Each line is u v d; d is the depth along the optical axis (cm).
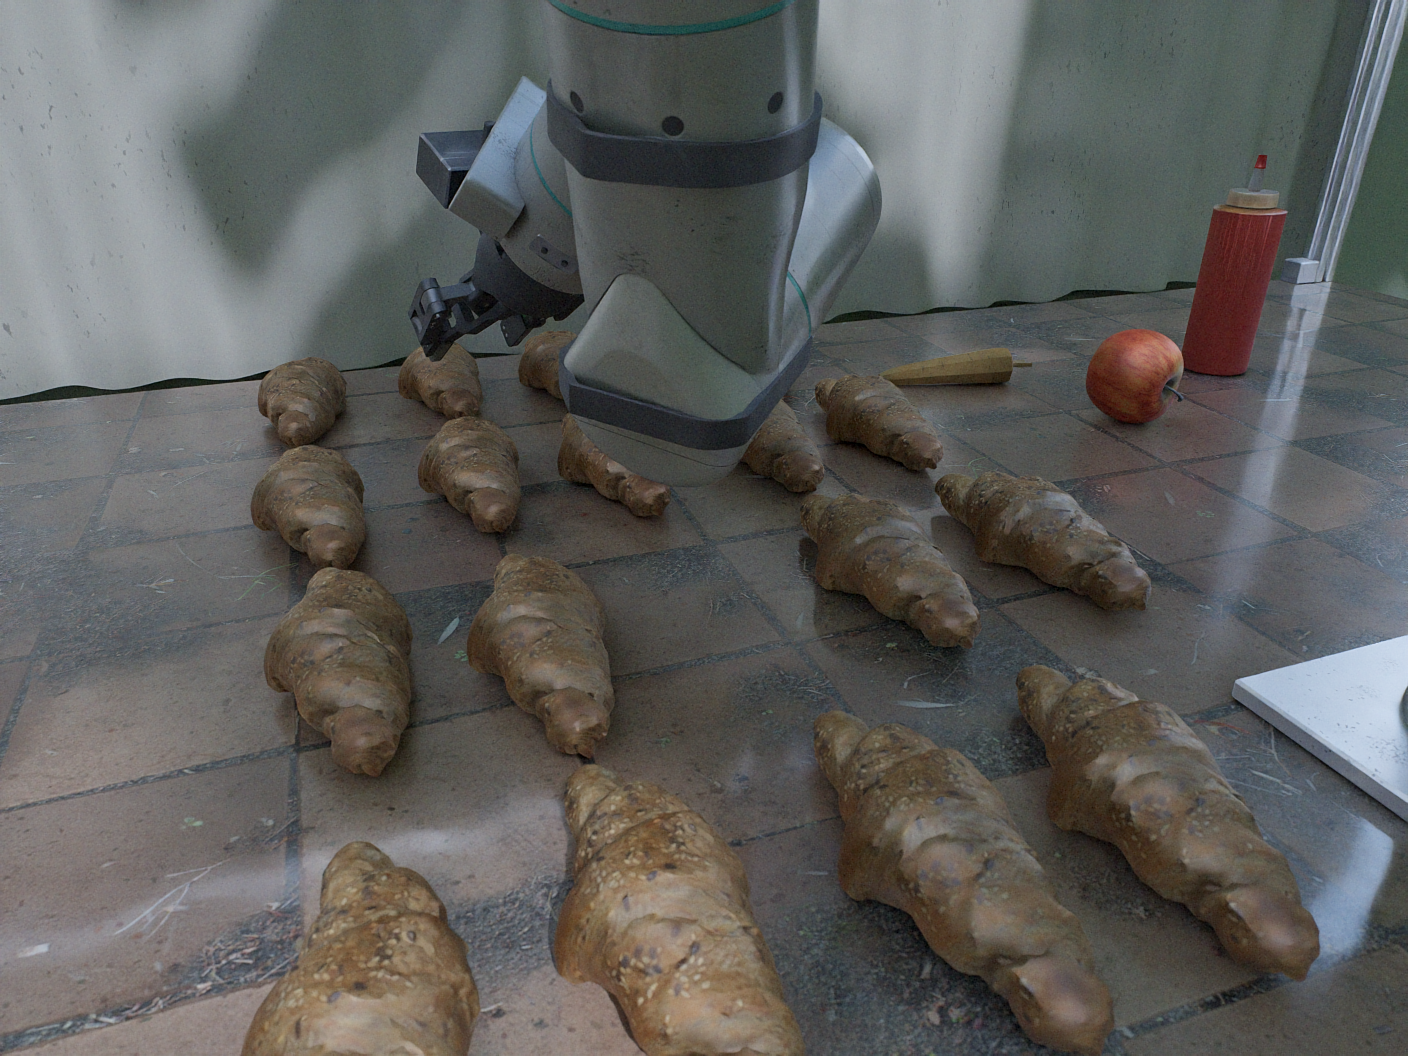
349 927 30.3
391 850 38.4
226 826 39.5
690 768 42.7
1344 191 121.2
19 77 75.5
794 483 66.3
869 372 92.1
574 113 37.0
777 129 37.0
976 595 55.9
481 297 67.5
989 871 32.4
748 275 41.5
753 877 37.2
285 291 89.1
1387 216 138.8
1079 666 49.7
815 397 85.8
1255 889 33.1
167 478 69.8
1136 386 76.4
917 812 34.0
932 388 88.1
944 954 32.5
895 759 37.4
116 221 82.4
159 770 42.4
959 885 32.4
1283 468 72.4
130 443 75.6
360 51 83.7
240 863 37.7
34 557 59.3
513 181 57.4
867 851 34.4
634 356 43.8
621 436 49.0
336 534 56.3
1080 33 103.9
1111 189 116.6
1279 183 123.4
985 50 102.2
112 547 60.5
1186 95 111.6
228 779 41.9
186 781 41.8
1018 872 32.6
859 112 101.8
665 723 45.4
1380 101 117.2
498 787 41.6
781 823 39.8
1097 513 65.5
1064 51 104.7
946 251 111.4
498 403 84.0
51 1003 32.3
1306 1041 31.3
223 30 79.6
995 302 121.5
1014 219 112.8
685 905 30.5
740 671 49.2
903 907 34.4
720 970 29.3
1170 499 67.5
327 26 81.0
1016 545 56.6
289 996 27.5
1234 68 115.0
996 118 104.9
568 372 47.0
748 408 46.0
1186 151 115.2
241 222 85.9
